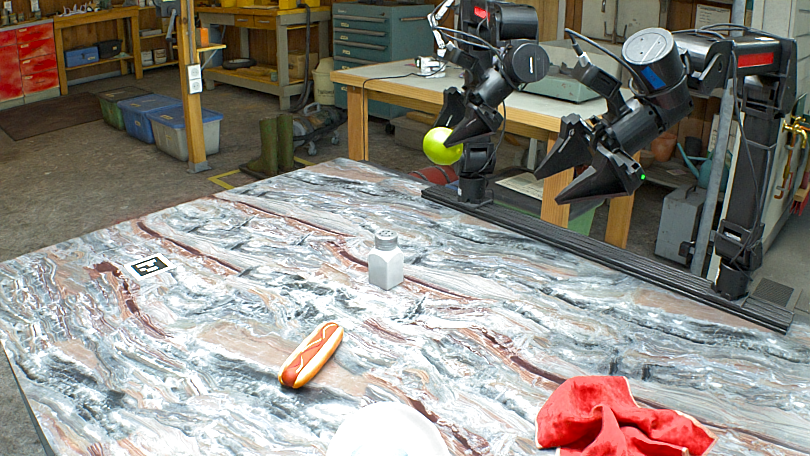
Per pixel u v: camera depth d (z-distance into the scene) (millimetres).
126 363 845
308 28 5268
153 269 1113
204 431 727
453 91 1042
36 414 720
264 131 3681
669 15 3366
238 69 5918
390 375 848
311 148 4188
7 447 1573
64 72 6375
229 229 1285
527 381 836
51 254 1156
